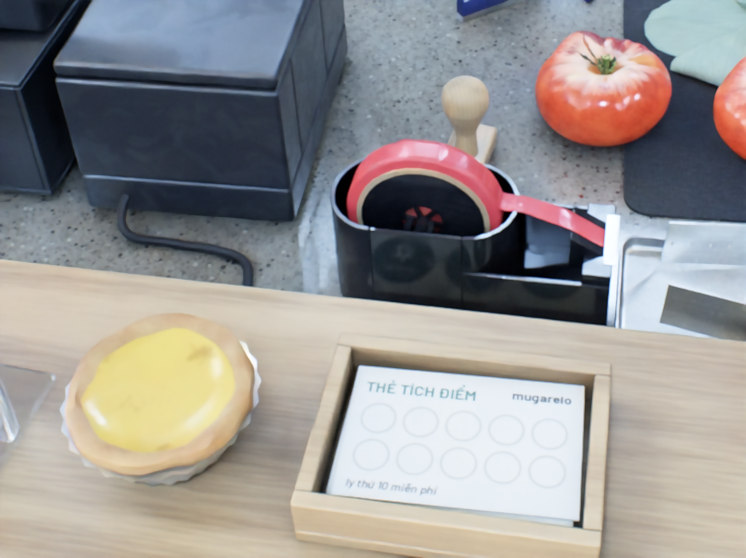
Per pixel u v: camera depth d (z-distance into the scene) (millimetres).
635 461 438
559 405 438
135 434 421
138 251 767
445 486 413
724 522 418
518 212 691
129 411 429
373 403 440
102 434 420
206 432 417
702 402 457
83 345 484
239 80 711
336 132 856
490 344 481
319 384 467
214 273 751
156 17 757
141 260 761
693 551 409
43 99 778
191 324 457
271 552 412
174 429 422
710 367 470
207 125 734
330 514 401
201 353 448
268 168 750
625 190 801
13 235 781
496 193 686
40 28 774
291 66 743
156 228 784
